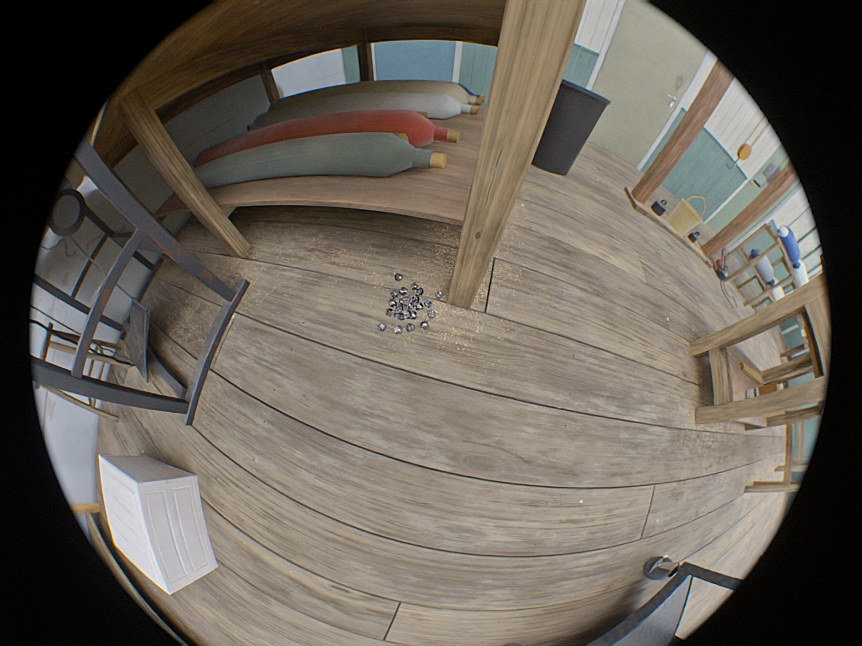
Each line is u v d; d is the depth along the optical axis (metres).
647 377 0.549
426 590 0.321
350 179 0.466
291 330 0.563
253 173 0.437
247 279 0.625
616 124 1.140
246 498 0.375
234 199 0.463
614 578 0.280
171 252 0.293
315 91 0.641
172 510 0.220
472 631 0.249
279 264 0.652
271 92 0.758
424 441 0.478
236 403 0.473
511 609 0.285
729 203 0.864
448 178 0.474
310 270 0.643
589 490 0.424
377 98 0.606
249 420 0.461
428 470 0.453
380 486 0.433
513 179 0.235
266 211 0.767
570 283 0.667
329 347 0.553
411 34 0.482
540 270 0.675
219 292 0.495
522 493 0.432
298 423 0.474
